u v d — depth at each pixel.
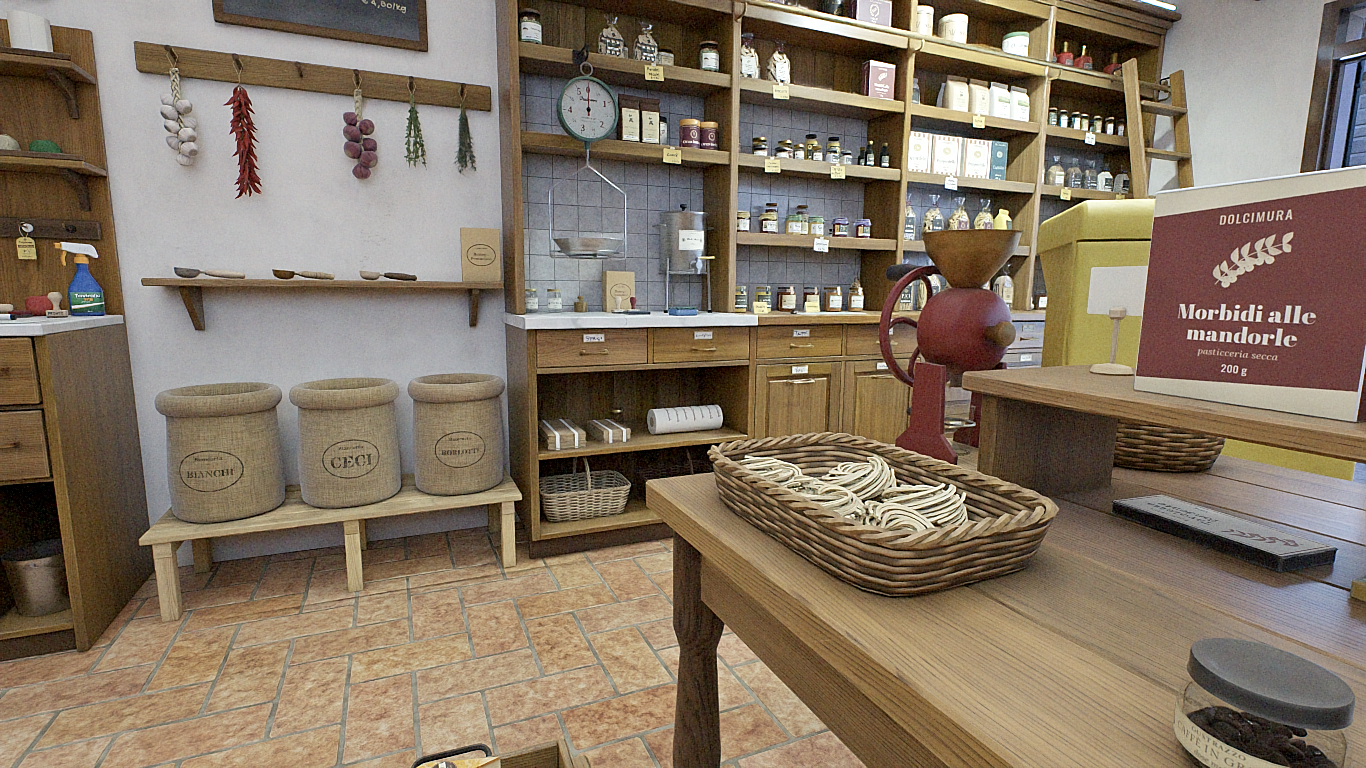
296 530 2.479
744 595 0.644
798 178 3.127
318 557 2.434
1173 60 3.656
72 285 2.013
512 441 2.665
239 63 2.153
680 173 2.884
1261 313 0.486
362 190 2.409
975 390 0.685
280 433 2.412
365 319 2.473
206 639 1.866
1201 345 0.525
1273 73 3.251
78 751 1.417
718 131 2.774
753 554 0.561
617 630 1.937
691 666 0.762
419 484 2.337
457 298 2.595
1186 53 3.595
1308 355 0.461
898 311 3.150
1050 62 3.216
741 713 1.564
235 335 2.313
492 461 2.364
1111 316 0.686
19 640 1.759
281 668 1.729
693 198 2.925
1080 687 0.377
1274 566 0.537
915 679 0.383
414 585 2.214
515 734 1.483
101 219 2.104
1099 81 3.495
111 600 1.958
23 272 2.046
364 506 2.192
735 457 0.729
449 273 2.570
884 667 0.401
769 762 1.403
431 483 2.297
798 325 2.706
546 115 2.621
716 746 0.783
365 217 2.425
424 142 2.470
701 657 0.759
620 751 1.432
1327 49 3.062
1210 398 0.520
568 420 2.665
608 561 2.424
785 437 0.761
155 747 1.431
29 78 1.990
